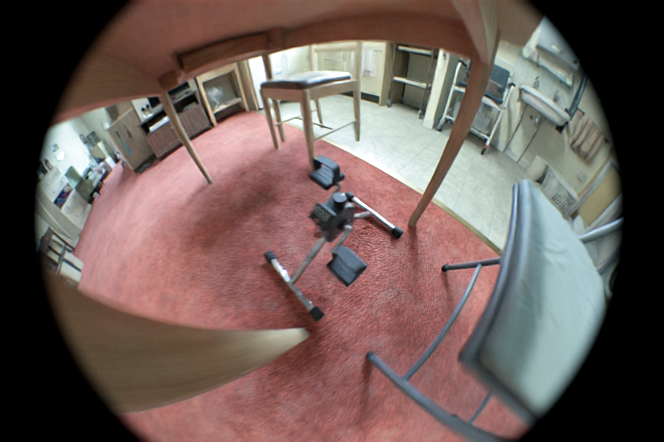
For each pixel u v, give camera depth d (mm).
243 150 1108
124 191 1056
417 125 1308
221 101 1686
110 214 835
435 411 111
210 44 284
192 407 202
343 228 443
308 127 685
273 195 793
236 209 750
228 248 621
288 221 695
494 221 635
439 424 176
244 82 1498
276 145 1041
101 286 389
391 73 1268
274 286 530
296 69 1635
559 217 103
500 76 669
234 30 242
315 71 787
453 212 683
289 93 610
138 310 391
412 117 1443
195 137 1480
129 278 481
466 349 76
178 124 543
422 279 516
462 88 862
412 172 867
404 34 231
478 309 409
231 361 79
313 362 377
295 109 1613
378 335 419
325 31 352
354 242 624
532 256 84
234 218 717
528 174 905
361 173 866
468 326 381
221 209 756
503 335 57
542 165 707
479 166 936
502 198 734
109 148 1890
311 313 446
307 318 464
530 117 676
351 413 264
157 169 1180
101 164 1543
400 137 1130
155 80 289
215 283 527
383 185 806
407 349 379
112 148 2024
